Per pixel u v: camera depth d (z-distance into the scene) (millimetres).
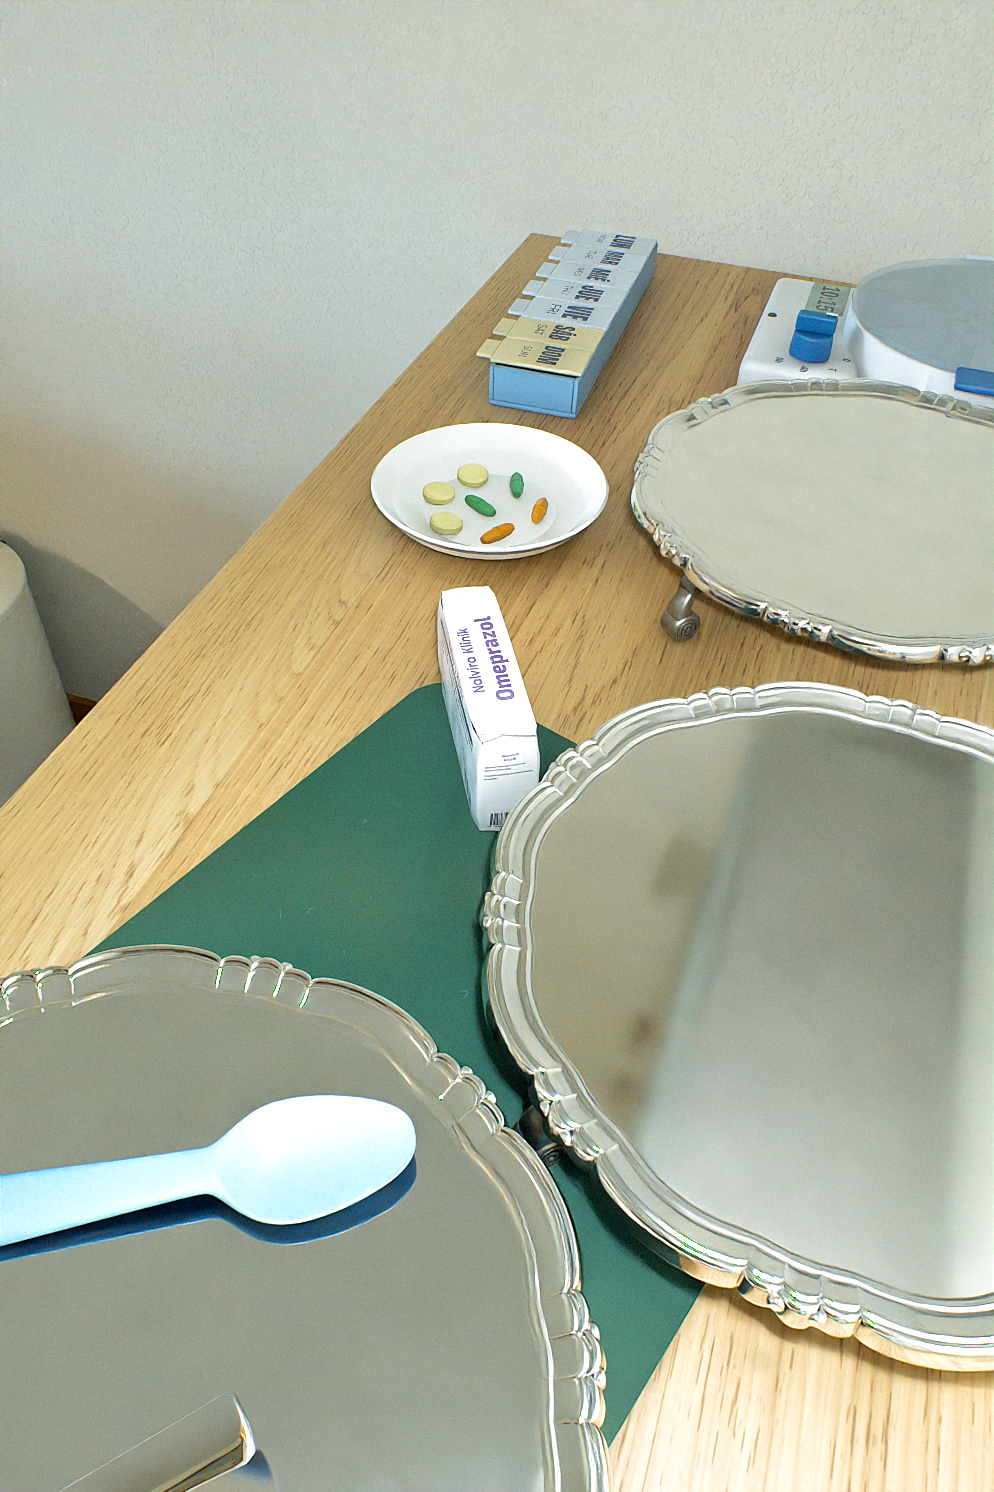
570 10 829
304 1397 260
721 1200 295
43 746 1451
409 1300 276
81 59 985
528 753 413
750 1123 311
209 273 1086
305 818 446
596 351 706
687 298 830
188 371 1175
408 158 944
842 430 601
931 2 752
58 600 1510
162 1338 267
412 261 1005
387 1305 275
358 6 877
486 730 411
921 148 811
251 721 489
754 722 432
